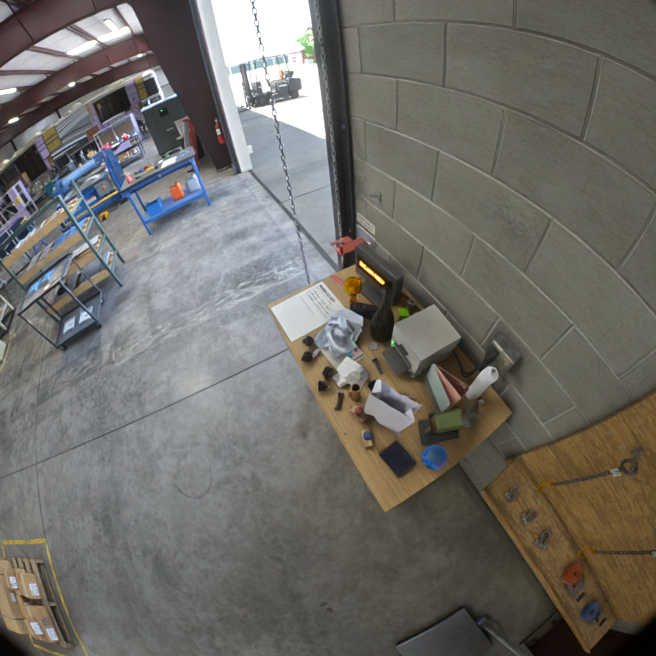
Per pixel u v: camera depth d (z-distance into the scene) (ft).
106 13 8.269
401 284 3.413
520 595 2.473
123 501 4.747
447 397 2.555
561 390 1.989
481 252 2.493
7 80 7.179
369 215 4.292
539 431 2.418
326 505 4.786
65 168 19.501
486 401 2.883
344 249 4.612
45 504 4.174
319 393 3.265
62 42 8.539
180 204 11.874
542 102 1.118
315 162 14.373
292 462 5.452
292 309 4.092
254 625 2.942
